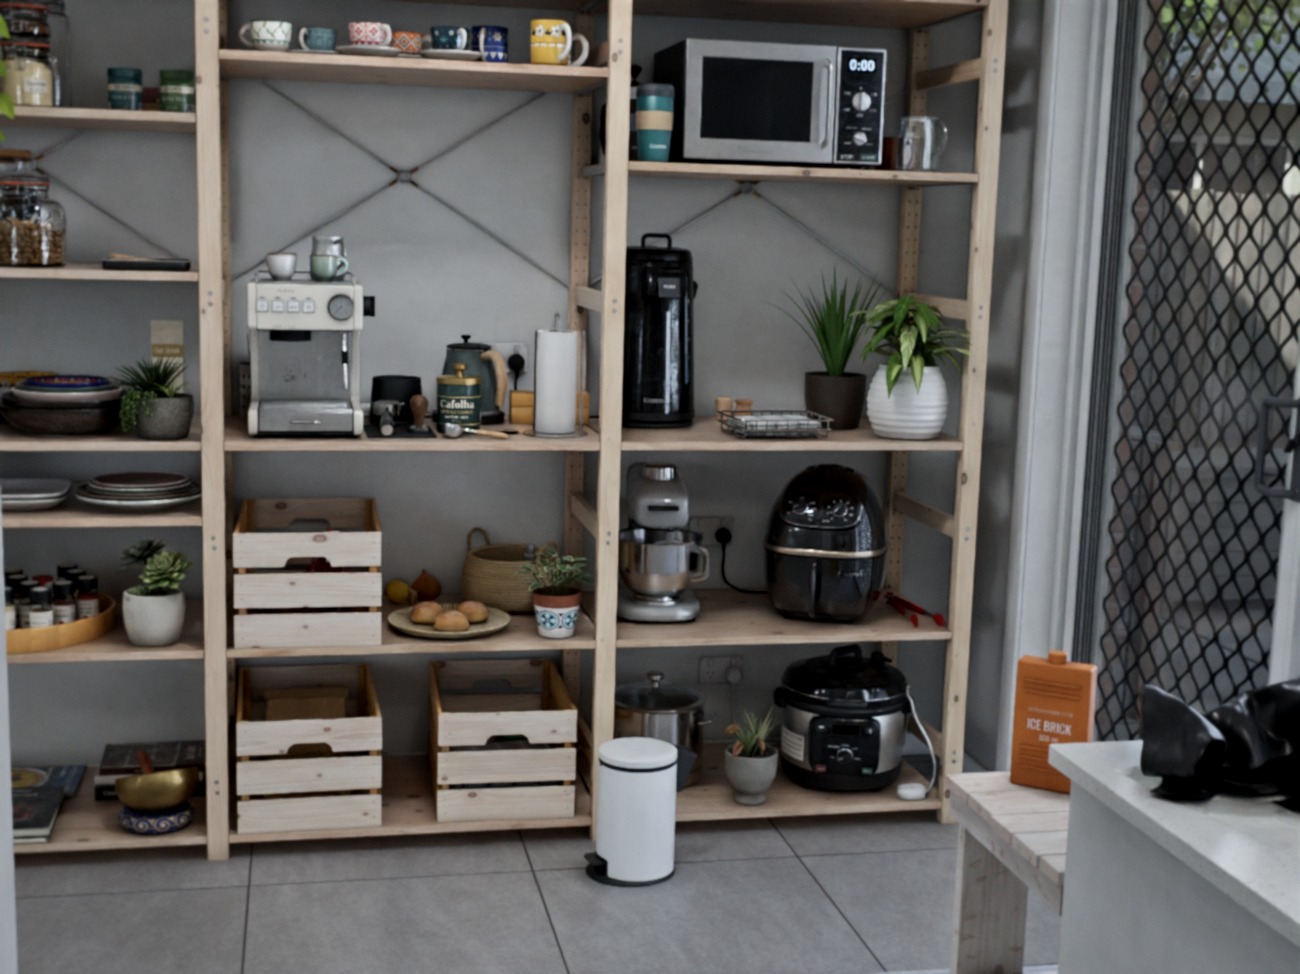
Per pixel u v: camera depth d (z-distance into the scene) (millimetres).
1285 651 3050
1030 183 3902
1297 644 3035
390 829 3671
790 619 3951
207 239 3388
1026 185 3924
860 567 3851
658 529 3874
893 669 4049
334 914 3339
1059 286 3847
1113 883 1589
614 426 3627
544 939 3251
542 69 3473
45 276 3337
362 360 4000
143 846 3564
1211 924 1418
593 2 3757
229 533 3953
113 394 3522
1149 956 1522
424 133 3944
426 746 4187
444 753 3689
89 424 3459
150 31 3782
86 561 3942
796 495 3879
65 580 3680
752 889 3525
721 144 3656
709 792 3957
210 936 3222
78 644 3541
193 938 3211
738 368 4196
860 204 4193
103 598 3776
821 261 4196
